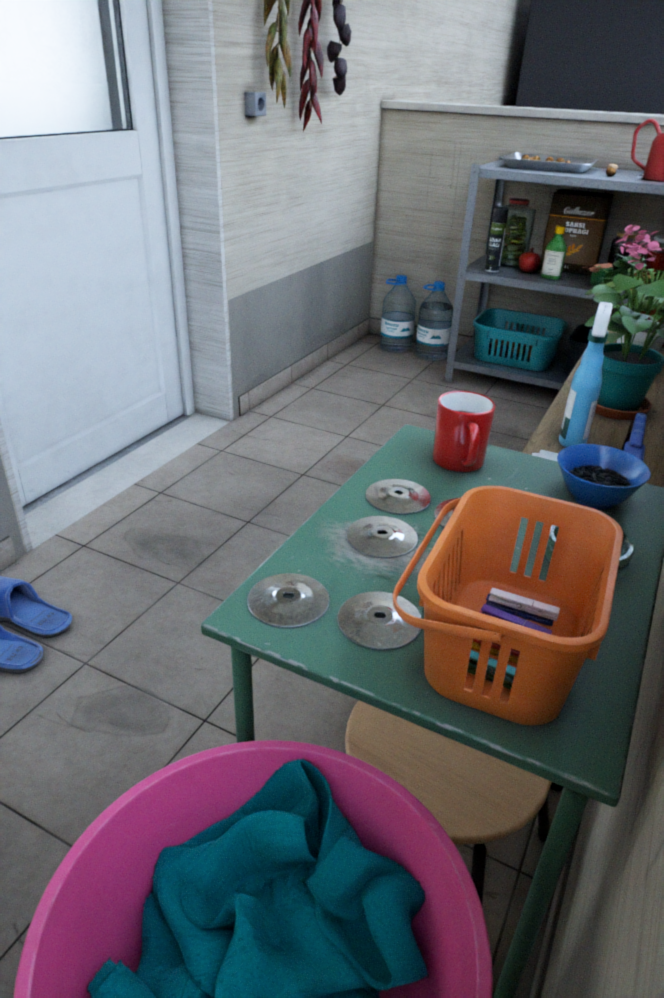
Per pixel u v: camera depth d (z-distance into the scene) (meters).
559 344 3.148
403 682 0.652
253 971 0.546
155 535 1.974
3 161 1.707
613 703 0.639
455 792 0.960
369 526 0.863
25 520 1.849
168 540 1.955
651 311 1.883
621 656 0.692
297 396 2.847
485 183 2.979
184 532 1.991
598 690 0.652
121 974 0.551
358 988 0.561
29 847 1.180
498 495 0.733
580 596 0.728
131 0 1.916
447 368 3.005
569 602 0.744
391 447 1.061
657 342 1.680
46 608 1.668
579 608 0.728
